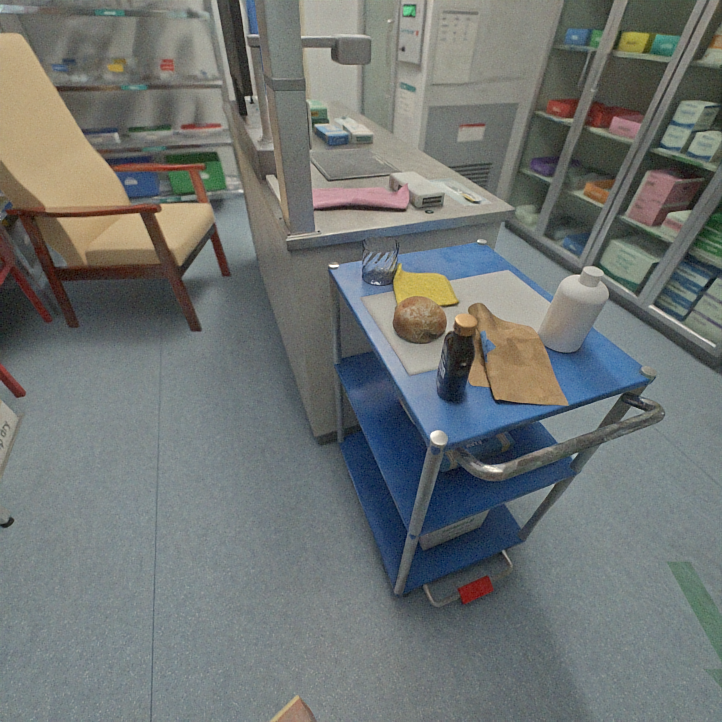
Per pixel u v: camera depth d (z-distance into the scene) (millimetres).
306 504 1338
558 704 972
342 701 961
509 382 605
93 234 1817
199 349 1913
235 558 1200
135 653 1017
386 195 1084
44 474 1386
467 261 930
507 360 631
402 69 2457
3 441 1438
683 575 1209
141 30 2539
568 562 1226
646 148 1926
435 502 794
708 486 1445
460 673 1011
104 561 1180
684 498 1405
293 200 829
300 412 1639
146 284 2332
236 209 3223
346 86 3181
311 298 1012
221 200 3357
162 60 2622
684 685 1009
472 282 857
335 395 1197
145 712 933
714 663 1046
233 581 1152
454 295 799
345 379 1048
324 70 3053
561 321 651
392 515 1175
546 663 1033
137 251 1724
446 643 1058
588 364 669
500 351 632
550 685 999
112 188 1959
